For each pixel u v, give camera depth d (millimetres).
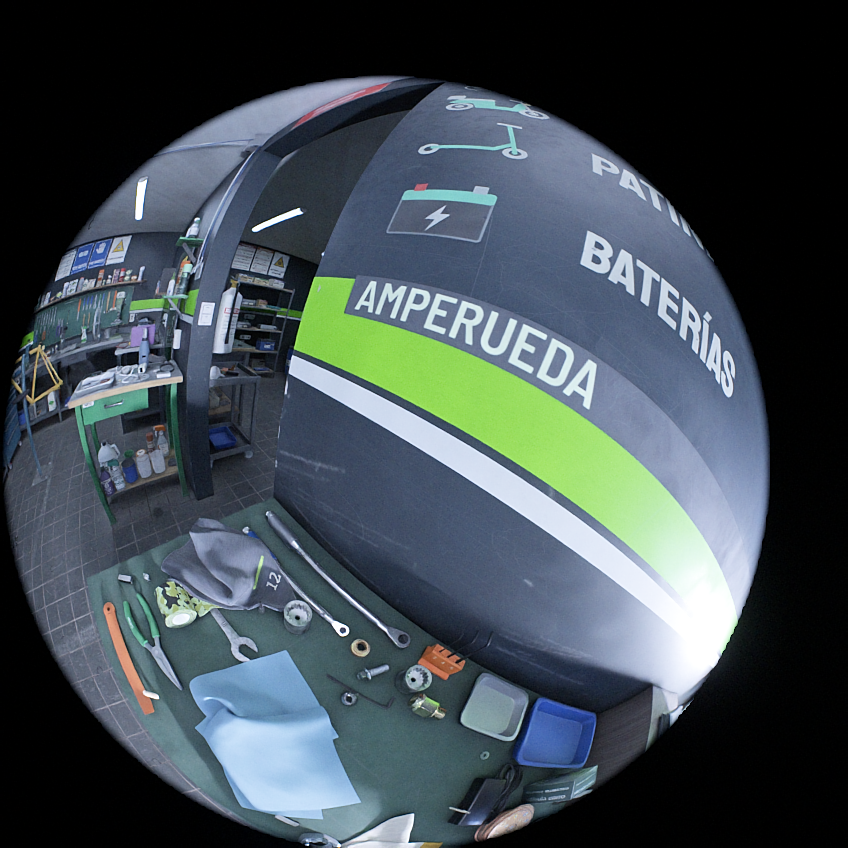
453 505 281
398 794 82
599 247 98
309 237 2054
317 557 428
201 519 338
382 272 246
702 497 84
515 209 130
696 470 91
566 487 201
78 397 367
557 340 170
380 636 330
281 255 2810
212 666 183
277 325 3746
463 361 231
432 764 136
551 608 230
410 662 300
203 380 980
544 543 225
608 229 75
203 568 295
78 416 404
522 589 251
